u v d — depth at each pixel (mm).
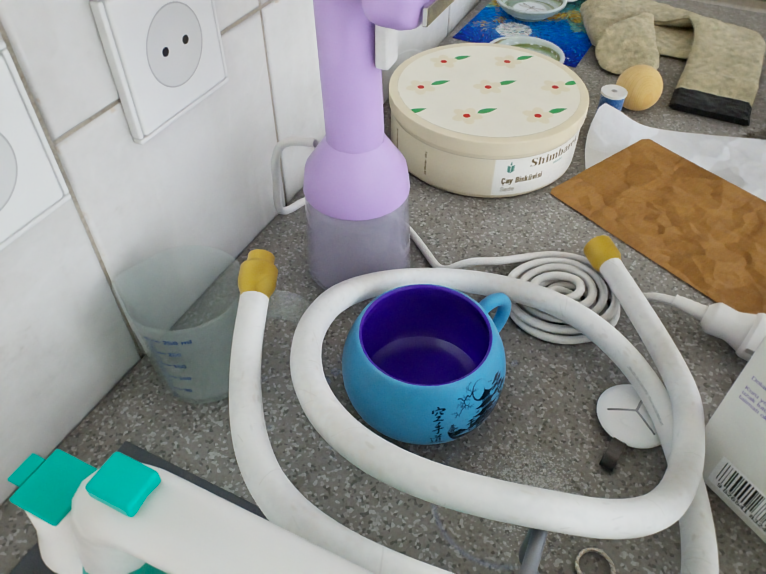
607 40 796
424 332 482
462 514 396
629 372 442
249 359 363
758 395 349
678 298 495
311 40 556
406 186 477
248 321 379
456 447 428
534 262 535
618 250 516
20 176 327
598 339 461
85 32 345
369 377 395
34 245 359
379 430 413
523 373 472
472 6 924
